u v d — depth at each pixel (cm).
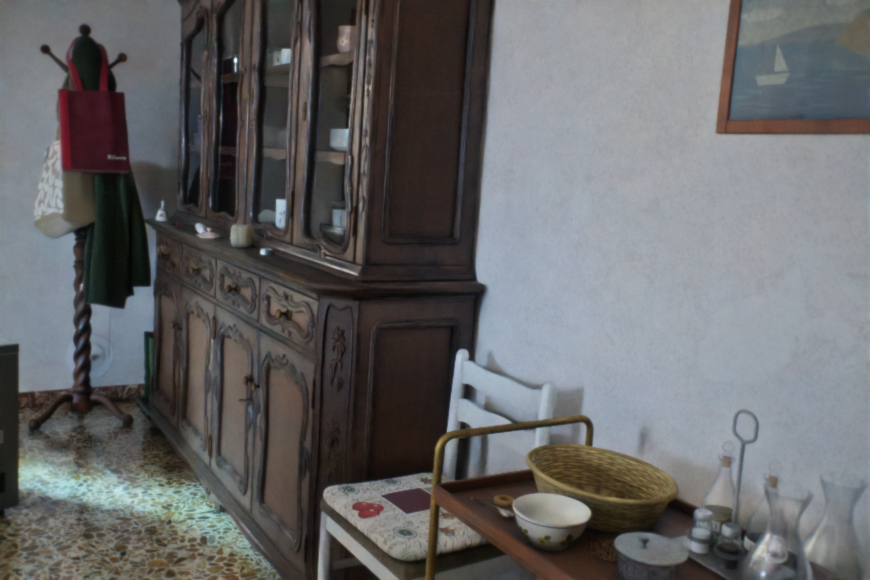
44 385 422.7
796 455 153.5
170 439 354.1
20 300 411.0
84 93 363.6
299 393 238.4
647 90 183.3
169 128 434.4
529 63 218.5
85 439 379.9
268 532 258.8
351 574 232.0
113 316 434.6
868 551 142.0
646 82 183.5
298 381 234.4
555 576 128.6
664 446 180.8
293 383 242.1
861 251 142.3
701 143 170.9
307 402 230.1
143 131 428.1
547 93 212.4
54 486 325.9
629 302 189.0
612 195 193.1
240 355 282.0
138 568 266.9
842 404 145.6
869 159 140.8
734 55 161.9
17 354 290.6
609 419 195.1
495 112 231.7
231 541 289.8
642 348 185.8
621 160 190.5
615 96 191.8
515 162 224.3
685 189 174.7
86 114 362.7
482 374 225.2
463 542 190.1
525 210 220.9
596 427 198.9
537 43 215.5
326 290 218.1
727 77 163.1
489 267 235.3
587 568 134.1
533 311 218.7
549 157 212.2
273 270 239.0
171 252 351.4
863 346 142.2
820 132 146.6
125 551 277.5
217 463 301.4
